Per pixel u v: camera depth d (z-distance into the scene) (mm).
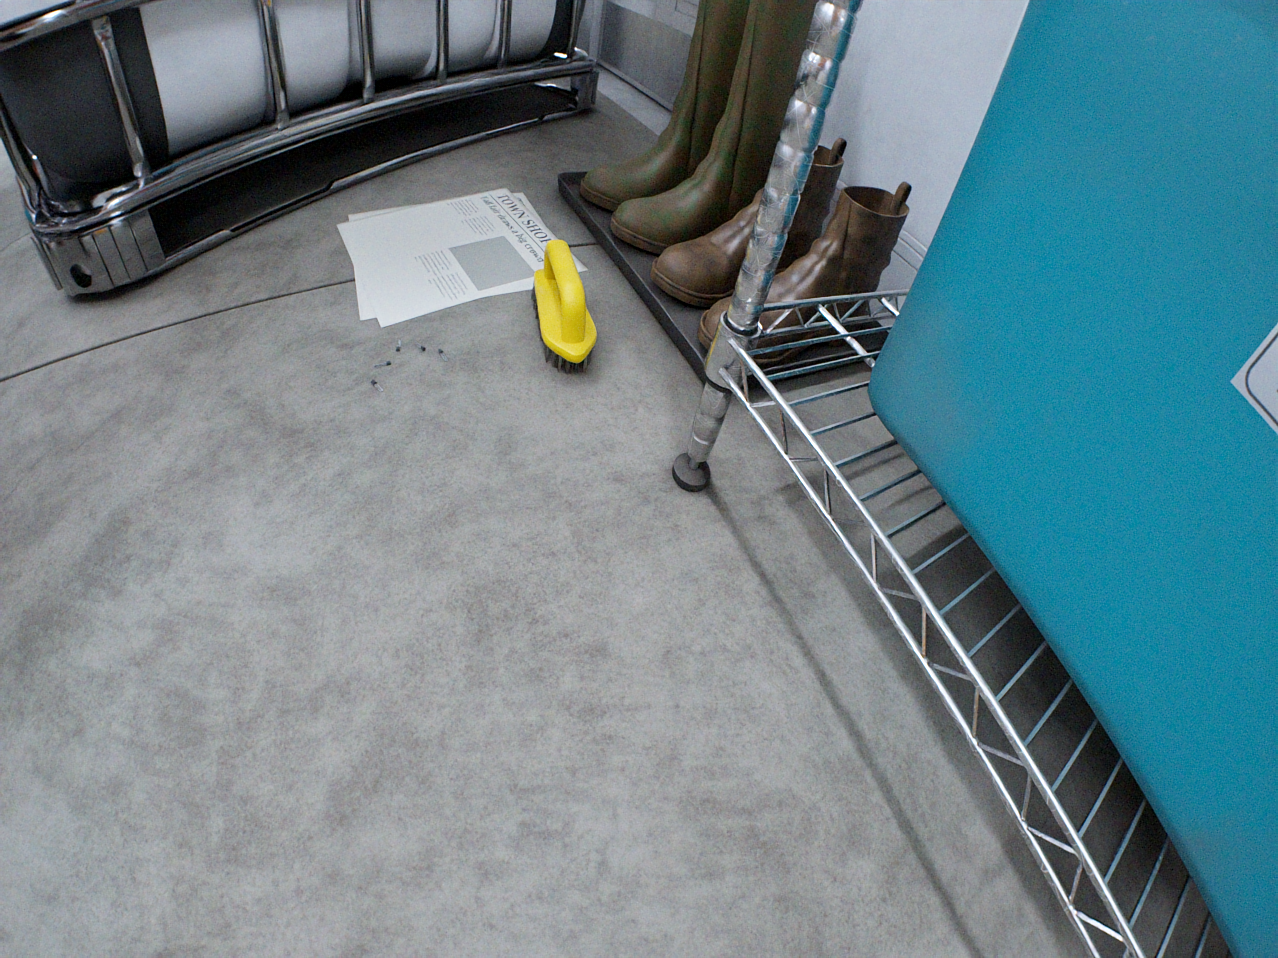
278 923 238
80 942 193
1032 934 282
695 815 321
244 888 244
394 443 466
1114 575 203
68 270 476
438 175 834
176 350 494
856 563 298
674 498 481
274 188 751
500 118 1068
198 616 335
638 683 371
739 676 386
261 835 264
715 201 736
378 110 724
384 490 434
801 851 313
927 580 471
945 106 551
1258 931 127
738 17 655
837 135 721
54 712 263
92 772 251
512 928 265
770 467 526
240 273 594
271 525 393
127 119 438
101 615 314
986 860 316
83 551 338
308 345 528
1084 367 200
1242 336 131
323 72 651
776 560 457
